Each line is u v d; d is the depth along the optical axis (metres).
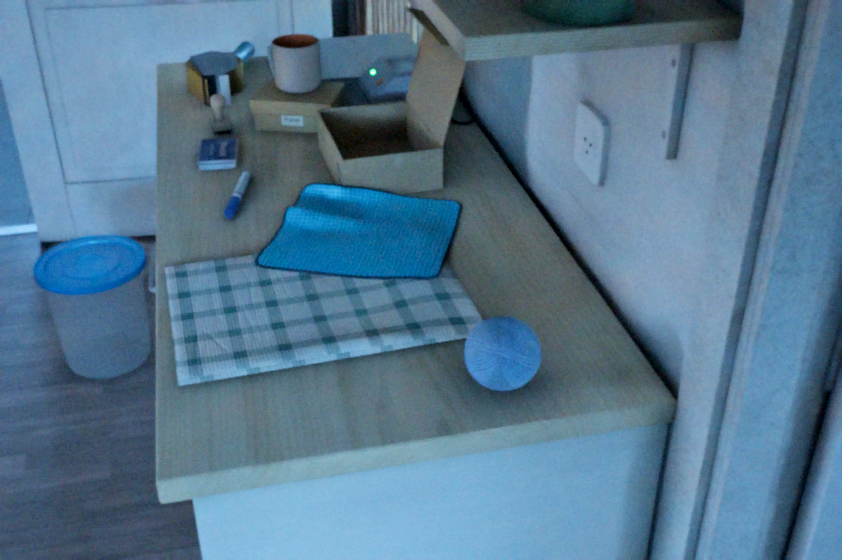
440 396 1.033
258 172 1.506
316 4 2.860
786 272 0.851
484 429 0.988
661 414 1.030
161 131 1.644
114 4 2.790
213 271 1.242
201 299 1.186
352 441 0.973
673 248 1.023
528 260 1.274
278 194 1.441
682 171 0.982
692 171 0.962
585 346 1.109
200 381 1.049
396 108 1.579
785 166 0.803
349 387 1.047
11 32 2.783
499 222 1.364
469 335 1.032
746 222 0.847
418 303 1.168
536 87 1.387
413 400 1.028
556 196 1.361
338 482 0.990
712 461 0.992
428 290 1.189
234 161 1.511
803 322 0.886
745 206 0.846
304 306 1.171
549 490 1.065
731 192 0.866
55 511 2.135
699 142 0.941
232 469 0.940
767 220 0.840
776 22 0.767
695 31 0.830
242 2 2.831
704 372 0.958
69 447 2.314
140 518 2.116
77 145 2.987
